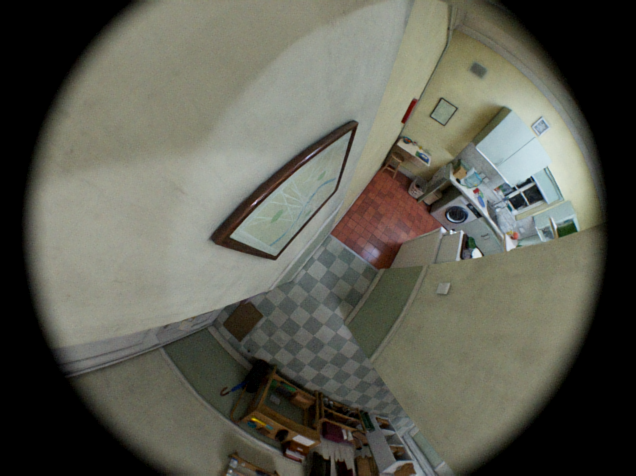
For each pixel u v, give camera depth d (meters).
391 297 1.118
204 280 0.218
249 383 0.923
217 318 1.470
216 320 1.458
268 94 0.109
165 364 0.468
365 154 0.715
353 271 1.803
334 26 0.067
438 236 1.131
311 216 0.563
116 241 0.052
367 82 0.216
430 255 1.096
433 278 0.774
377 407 0.967
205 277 0.217
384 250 1.916
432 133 1.470
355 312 1.503
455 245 0.853
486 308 0.287
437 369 0.296
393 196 2.275
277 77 0.098
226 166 0.137
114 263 0.052
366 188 2.311
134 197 0.059
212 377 0.721
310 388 1.161
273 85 0.103
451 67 0.552
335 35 0.081
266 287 0.772
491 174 1.083
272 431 0.421
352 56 0.128
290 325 1.522
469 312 0.361
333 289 1.712
